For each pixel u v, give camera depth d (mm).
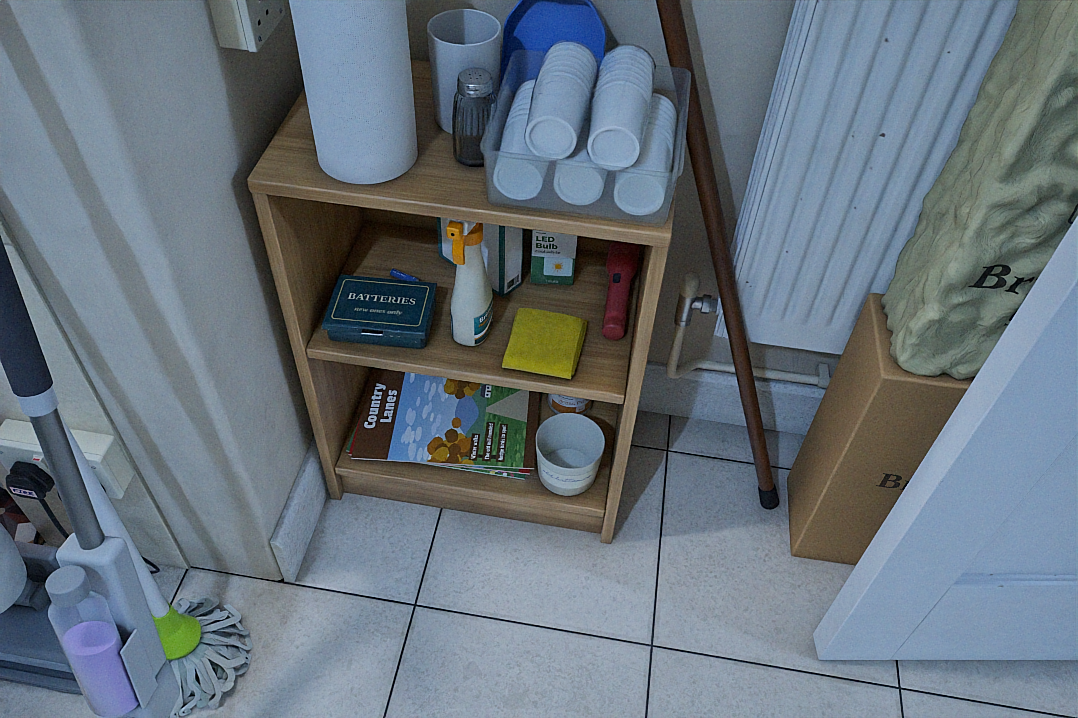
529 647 1277
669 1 944
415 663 1256
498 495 1343
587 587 1342
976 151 898
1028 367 786
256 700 1214
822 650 1254
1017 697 1252
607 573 1359
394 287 1186
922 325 1002
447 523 1408
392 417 1418
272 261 1040
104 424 1067
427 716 1207
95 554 850
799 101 991
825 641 1243
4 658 1200
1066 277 718
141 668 916
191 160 873
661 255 936
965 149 935
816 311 1219
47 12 658
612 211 932
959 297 964
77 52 685
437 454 1371
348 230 1265
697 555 1385
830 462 1231
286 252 1045
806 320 1231
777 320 1237
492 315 1176
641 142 912
